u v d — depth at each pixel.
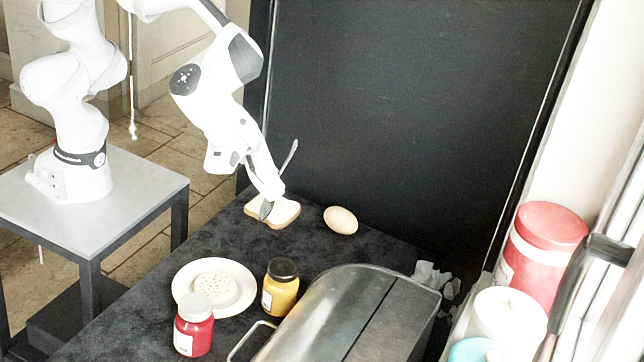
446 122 1.471
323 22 1.502
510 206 1.491
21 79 1.556
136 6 1.319
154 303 1.354
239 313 1.362
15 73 3.403
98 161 1.744
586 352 0.579
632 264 0.520
